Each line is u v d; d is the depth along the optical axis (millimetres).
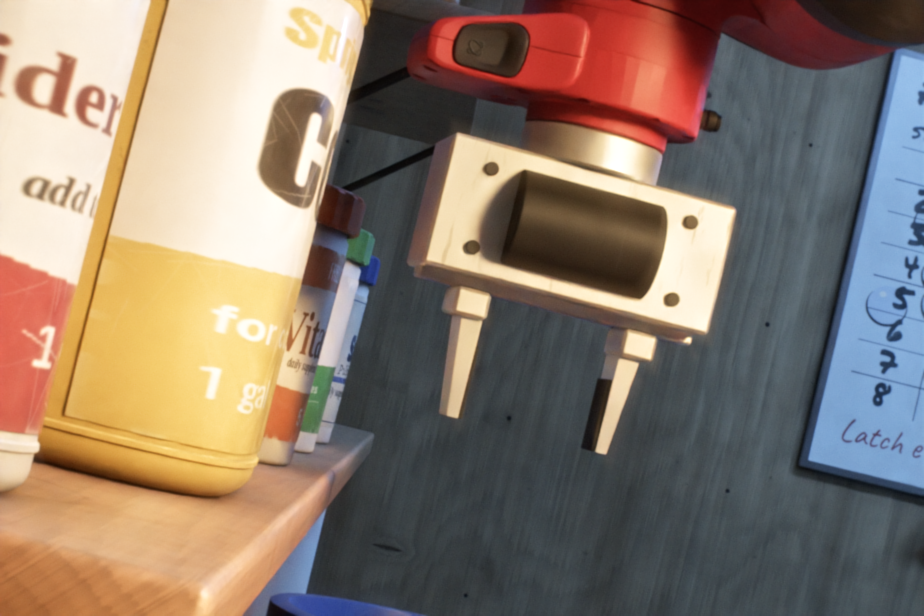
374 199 3957
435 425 3944
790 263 3969
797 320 3965
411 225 3957
